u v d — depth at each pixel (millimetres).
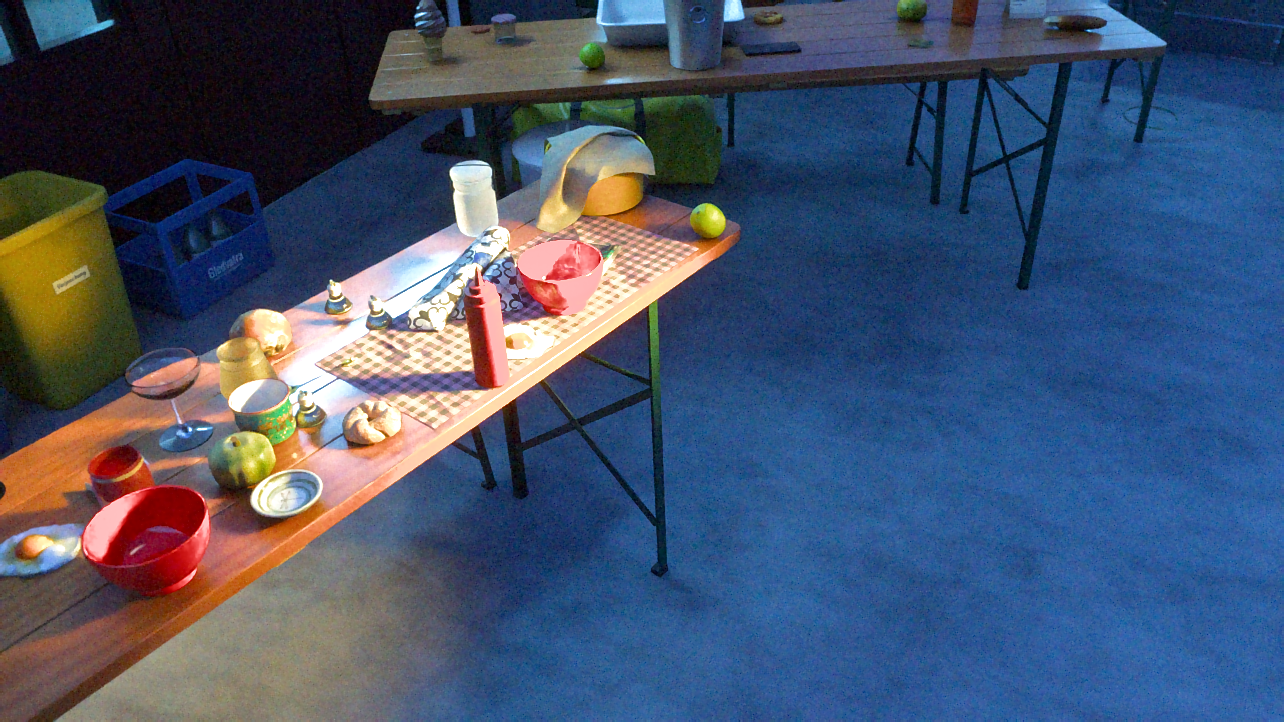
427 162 4310
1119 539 2430
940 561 2391
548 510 2573
